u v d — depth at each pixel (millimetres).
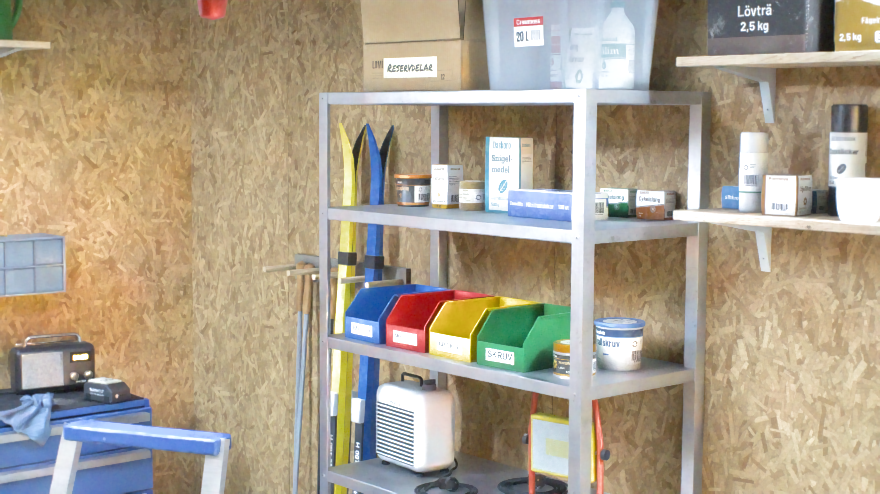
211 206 4884
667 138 3330
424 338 3451
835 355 3014
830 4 2919
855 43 2820
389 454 3753
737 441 3225
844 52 2707
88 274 4741
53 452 4209
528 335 3200
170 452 5002
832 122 2897
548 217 3291
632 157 3416
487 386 3859
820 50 2910
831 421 3031
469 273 3889
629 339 3218
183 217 4965
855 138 2868
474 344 3331
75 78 4657
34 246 4441
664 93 3122
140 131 4829
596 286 3530
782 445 3131
